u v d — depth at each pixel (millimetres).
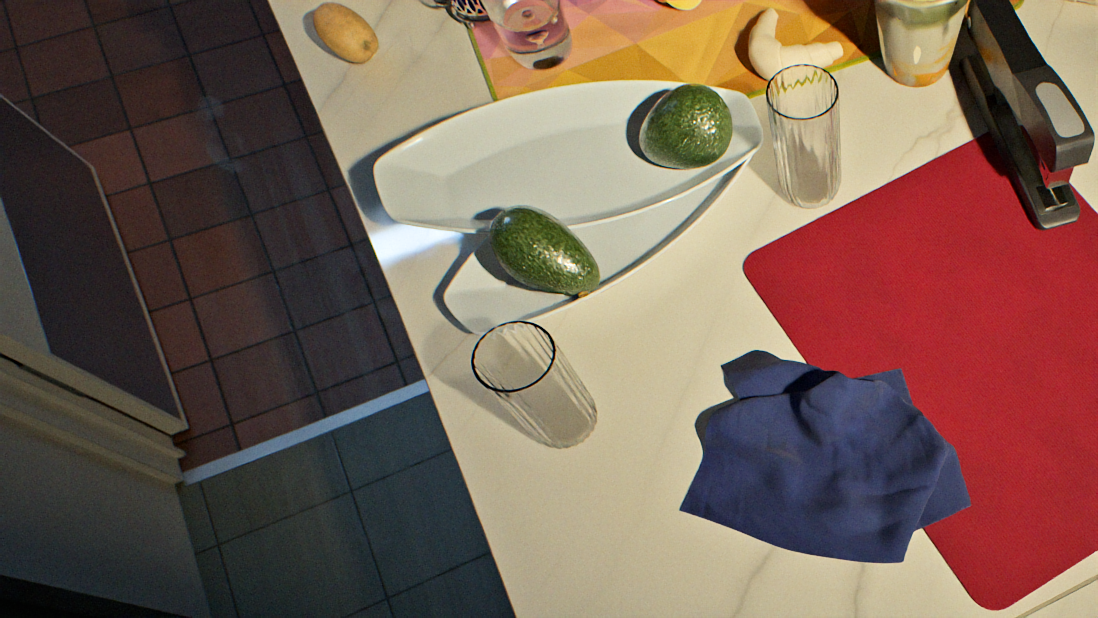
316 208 1850
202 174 1880
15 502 1269
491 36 755
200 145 1908
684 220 680
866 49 747
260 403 1681
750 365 629
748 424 603
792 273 664
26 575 1222
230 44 2010
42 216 1596
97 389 1488
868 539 582
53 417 1398
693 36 754
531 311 651
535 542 588
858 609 569
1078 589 572
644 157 678
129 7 2045
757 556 583
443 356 643
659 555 584
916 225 679
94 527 1381
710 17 762
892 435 606
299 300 1767
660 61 744
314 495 1610
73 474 1399
